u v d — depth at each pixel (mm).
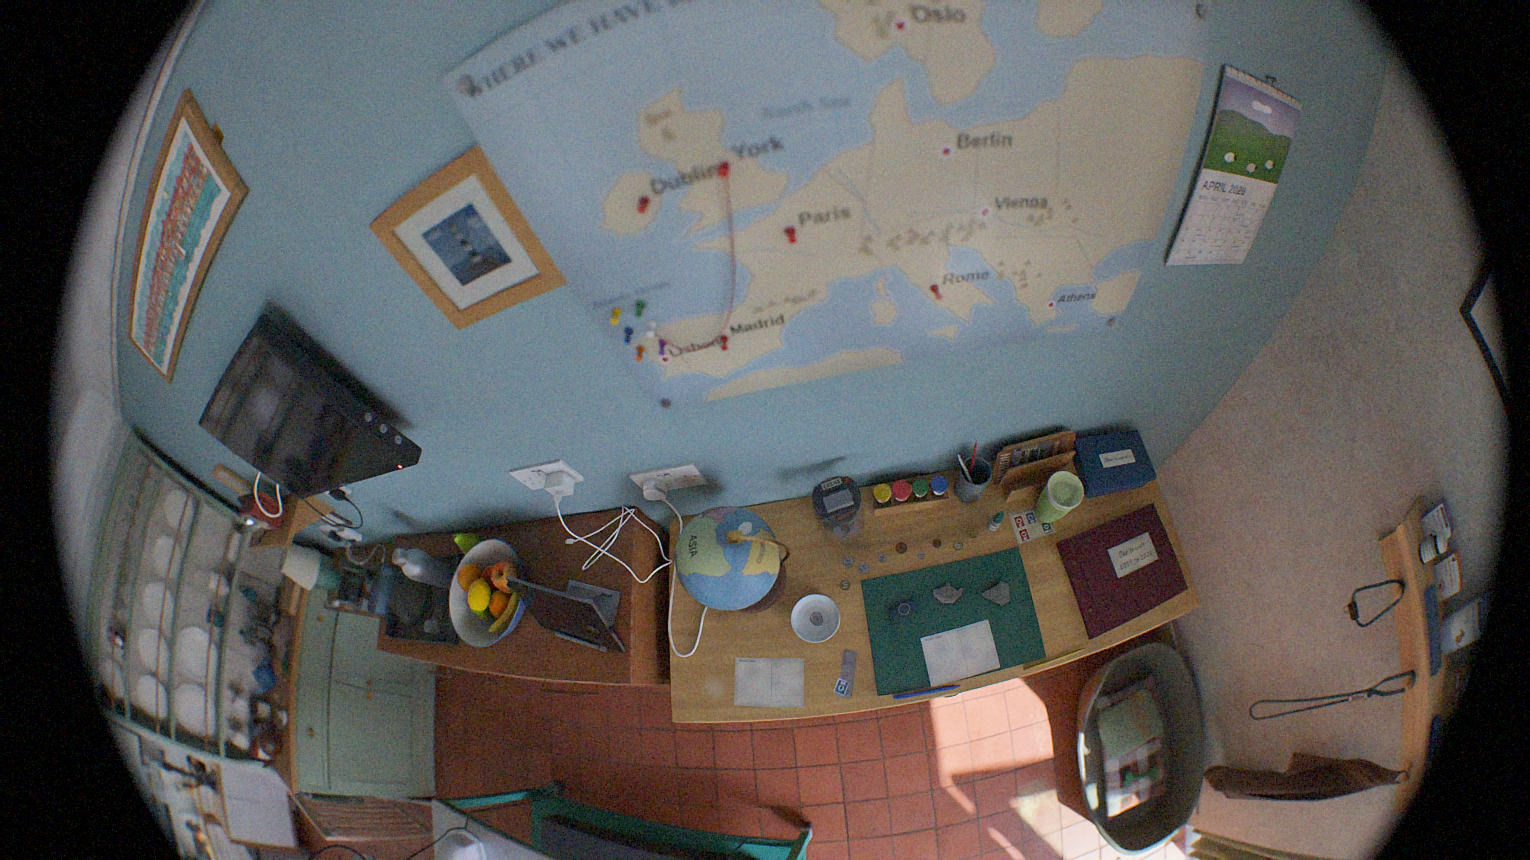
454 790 1300
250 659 755
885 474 964
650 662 866
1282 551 595
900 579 864
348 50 150
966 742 1190
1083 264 454
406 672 1465
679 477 870
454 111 257
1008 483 911
